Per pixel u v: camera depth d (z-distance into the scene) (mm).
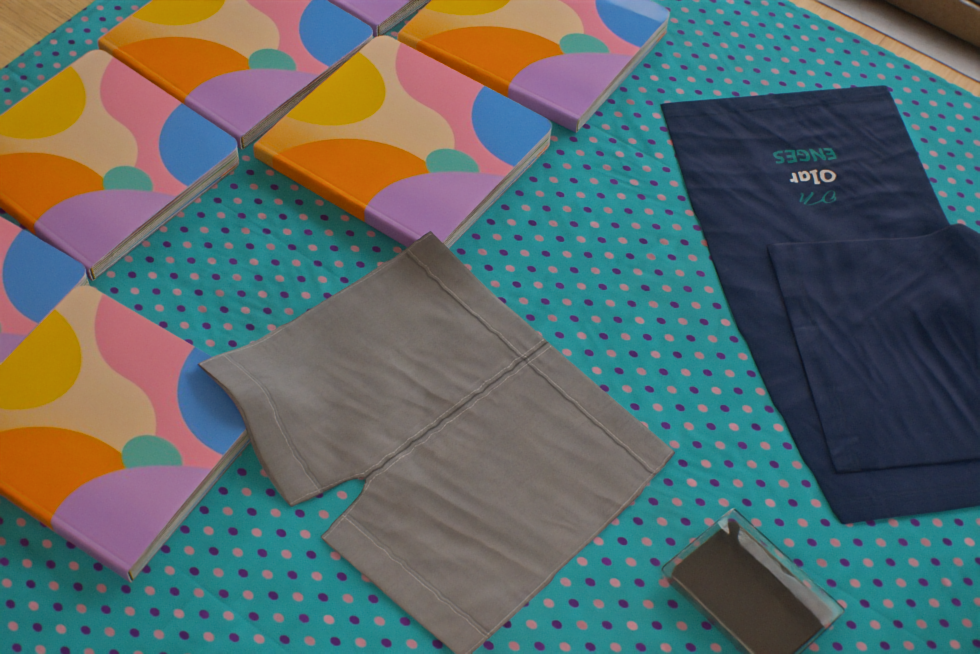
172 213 1047
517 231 1054
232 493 910
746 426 954
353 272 1025
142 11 1167
